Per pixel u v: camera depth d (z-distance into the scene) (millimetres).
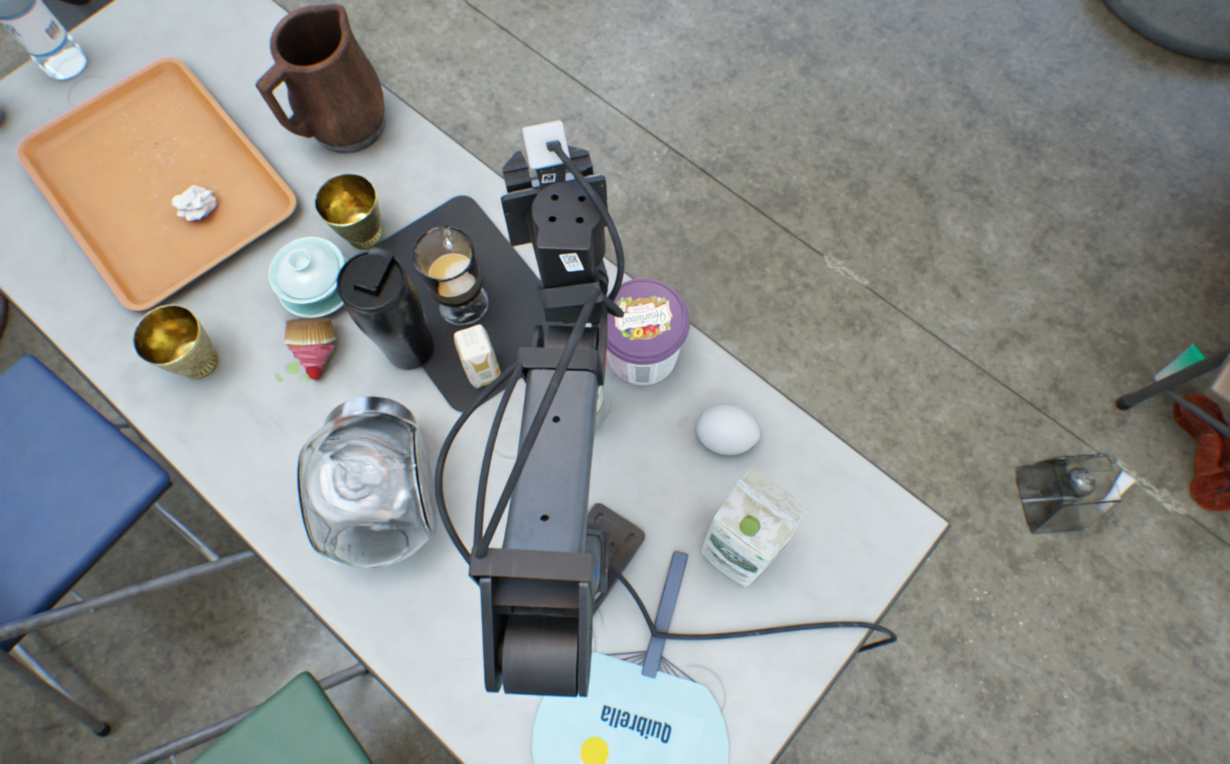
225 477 1078
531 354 725
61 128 1261
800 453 1089
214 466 1083
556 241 695
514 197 797
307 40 1174
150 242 1200
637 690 981
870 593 1024
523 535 633
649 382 1112
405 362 1103
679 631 1008
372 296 960
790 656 998
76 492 1334
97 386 1124
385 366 1134
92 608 1299
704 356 1138
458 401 1112
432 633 1008
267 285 1179
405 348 1061
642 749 959
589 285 722
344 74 1132
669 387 1122
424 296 1169
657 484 1074
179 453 1090
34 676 1325
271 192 1228
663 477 1077
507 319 1156
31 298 1172
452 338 1146
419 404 1114
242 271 1187
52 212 1223
